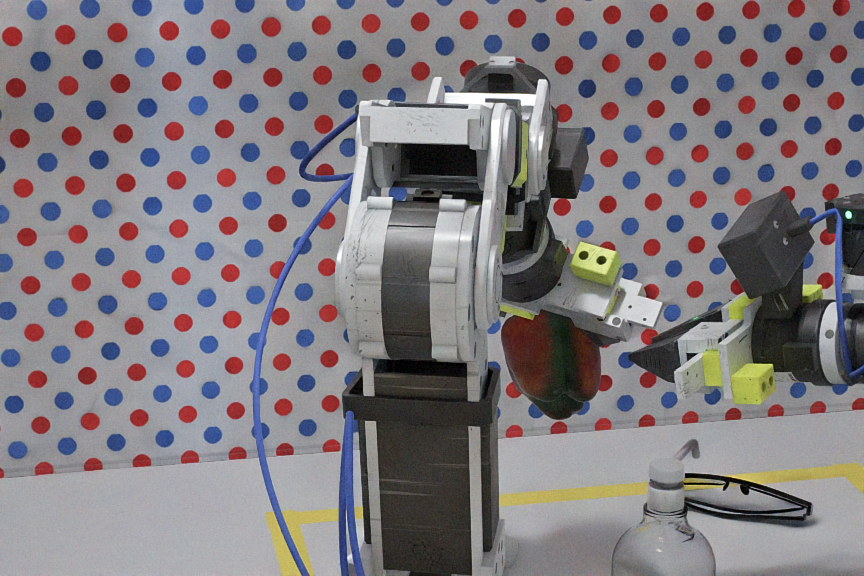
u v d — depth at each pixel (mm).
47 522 1647
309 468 1767
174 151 1693
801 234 1270
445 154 1142
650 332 1840
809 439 1831
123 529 1631
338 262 936
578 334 1381
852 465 1763
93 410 1748
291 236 1738
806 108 1804
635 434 1848
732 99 1786
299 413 1791
